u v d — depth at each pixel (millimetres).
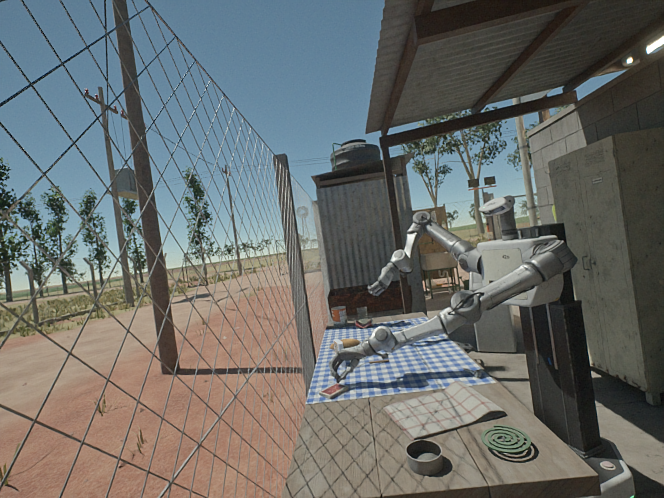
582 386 1468
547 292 1388
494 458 801
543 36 1946
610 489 1282
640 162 2170
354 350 1285
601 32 2161
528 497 716
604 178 2288
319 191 4117
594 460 1424
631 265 2180
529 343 1637
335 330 2212
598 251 2437
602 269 2423
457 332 4291
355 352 1282
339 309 2307
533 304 1392
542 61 2405
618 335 2360
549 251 1253
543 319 1548
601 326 2514
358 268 4094
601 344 2541
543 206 3732
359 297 3276
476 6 1429
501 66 2300
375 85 2181
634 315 2199
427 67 2089
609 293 2389
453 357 1461
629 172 2174
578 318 1479
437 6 1540
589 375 1485
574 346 1464
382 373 1396
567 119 3155
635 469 1679
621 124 2574
